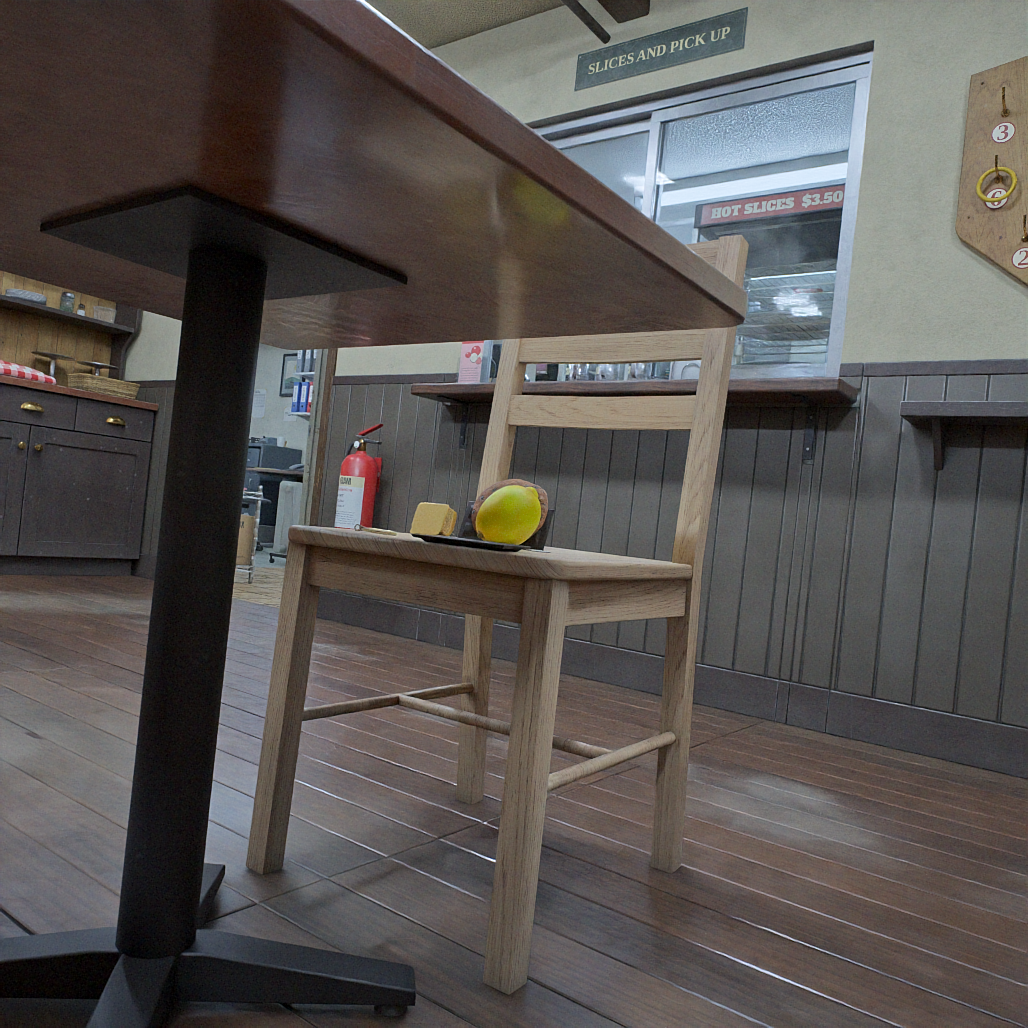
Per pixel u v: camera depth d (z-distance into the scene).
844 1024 0.899
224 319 0.779
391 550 1.012
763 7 2.610
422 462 3.305
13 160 0.634
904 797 1.794
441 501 3.234
